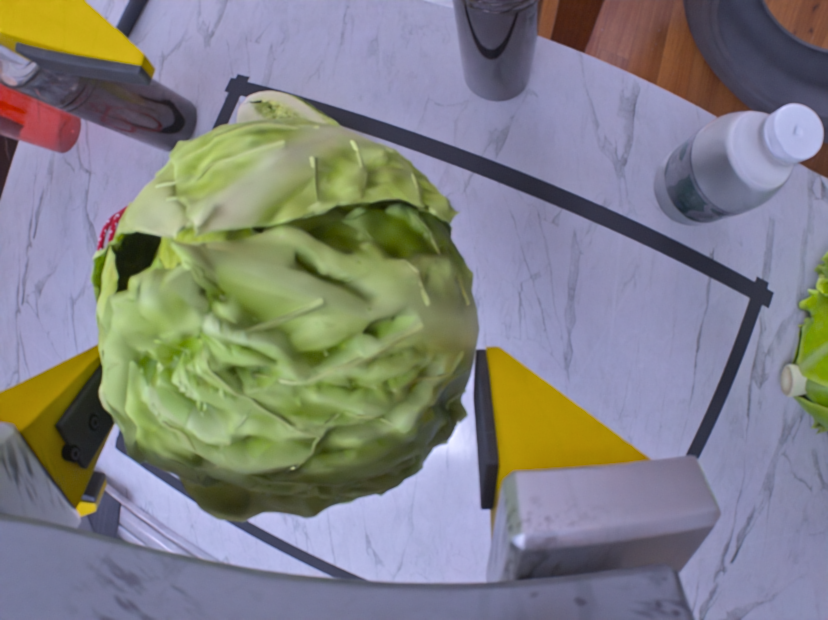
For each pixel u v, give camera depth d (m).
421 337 0.068
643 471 0.054
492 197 0.506
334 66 0.530
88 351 0.091
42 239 0.607
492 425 0.075
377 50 0.522
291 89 0.539
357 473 0.074
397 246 0.072
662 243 0.478
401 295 0.065
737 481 0.463
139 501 0.584
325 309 0.058
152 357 0.058
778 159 0.267
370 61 0.524
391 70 0.520
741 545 0.461
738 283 0.464
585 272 0.492
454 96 0.510
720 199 0.343
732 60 1.032
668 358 0.479
